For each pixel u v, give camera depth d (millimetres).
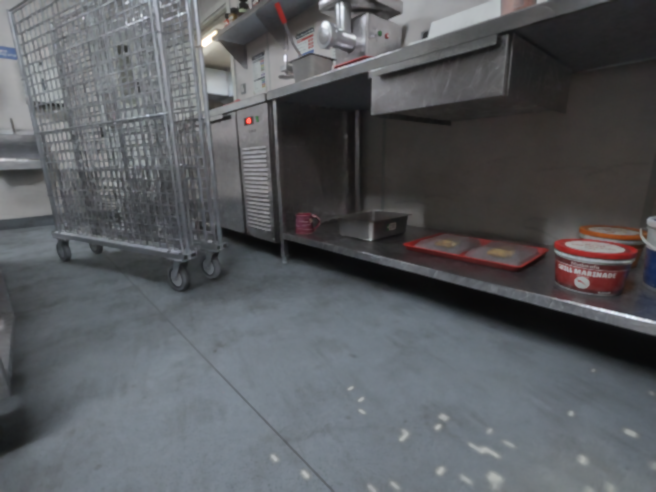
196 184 2554
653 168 1170
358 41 1585
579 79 1277
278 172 1725
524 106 1153
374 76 1125
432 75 1008
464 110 1213
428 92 1027
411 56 1035
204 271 1633
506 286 966
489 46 878
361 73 1199
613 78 1206
